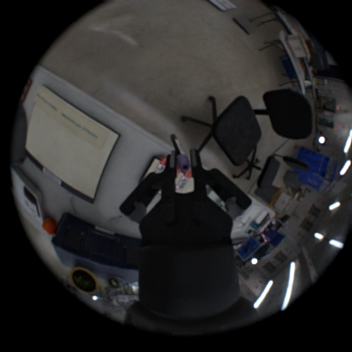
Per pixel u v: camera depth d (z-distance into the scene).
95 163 0.238
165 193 0.100
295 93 0.367
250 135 0.814
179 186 0.362
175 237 0.074
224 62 0.995
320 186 1.759
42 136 0.130
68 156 0.195
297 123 0.490
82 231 0.229
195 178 0.119
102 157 0.243
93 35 0.343
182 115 1.048
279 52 1.275
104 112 0.228
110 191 0.298
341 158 3.585
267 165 1.125
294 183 2.444
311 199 5.815
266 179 1.198
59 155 0.178
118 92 0.749
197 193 0.099
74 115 0.174
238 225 0.739
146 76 0.792
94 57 0.498
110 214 0.318
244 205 0.090
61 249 0.103
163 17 0.529
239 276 4.833
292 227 6.210
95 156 0.233
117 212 0.327
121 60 0.637
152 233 0.076
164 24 0.588
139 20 0.465
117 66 0.648
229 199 0.104
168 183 0.109
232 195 0.101
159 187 0.132
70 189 0.216
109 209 0.312
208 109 1.129
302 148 2.333
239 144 0.790
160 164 0.313
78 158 0.211
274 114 0.612
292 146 2.575
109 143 0.241
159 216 0.088
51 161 0.165
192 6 0.499
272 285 2.715
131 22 0.447
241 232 0.857
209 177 0.125
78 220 0.251
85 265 0.150
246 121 0.751
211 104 1.123
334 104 2.452
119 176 0.298
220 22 0.722
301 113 0.414
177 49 0.777
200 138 1.204
